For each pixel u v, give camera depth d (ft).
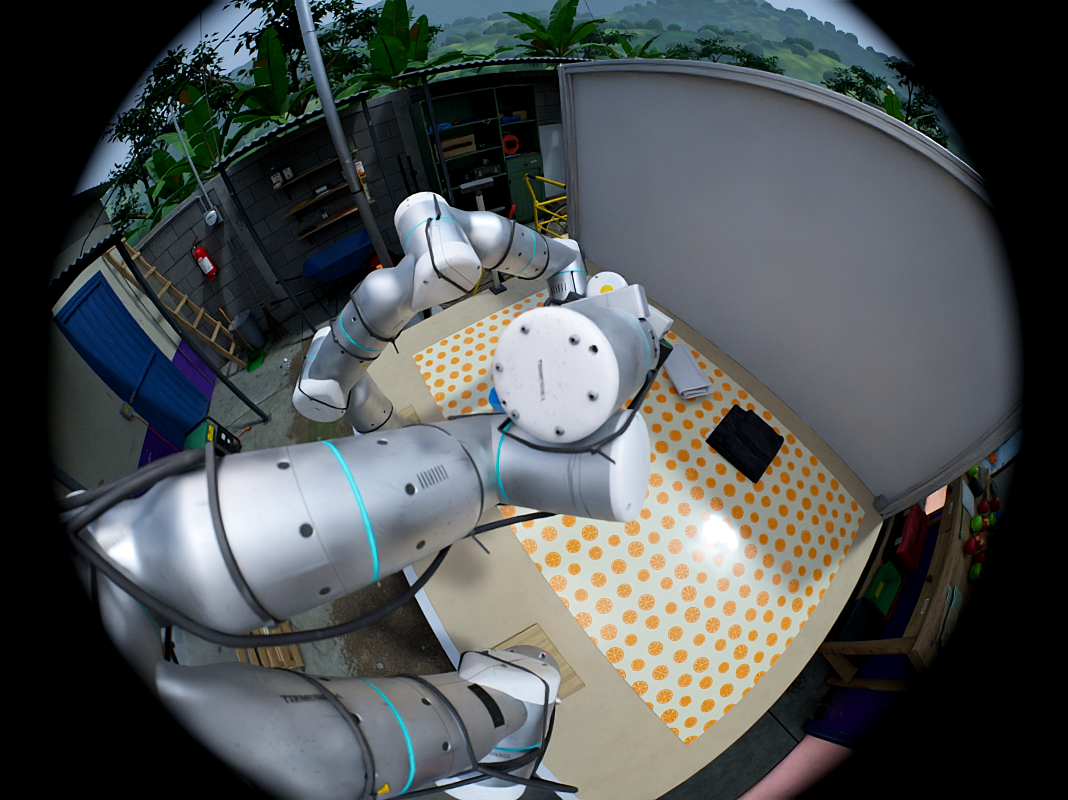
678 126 2.168
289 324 9.854
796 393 2.560
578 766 1.037
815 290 1.926
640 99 2.263
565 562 2.150
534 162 10.249
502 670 0.739
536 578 2.097
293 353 8.626
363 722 0.284
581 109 2.948
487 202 10.695
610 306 1.036
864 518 1.750
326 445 0.538
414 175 8.106
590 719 1.317
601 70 2.216
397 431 0.704
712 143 2.011
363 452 0.563
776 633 1.427
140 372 4.336
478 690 0.603
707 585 1.849
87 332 2.161
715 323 3.217
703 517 2.207
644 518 2.291
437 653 3.571
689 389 2.743
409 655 3.524
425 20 9.322
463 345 3.758
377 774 0.195
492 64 6.076
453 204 8.924
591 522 2.332
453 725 0.420
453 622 1.897
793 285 2.114
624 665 1.571
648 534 2.203
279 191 7.027
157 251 4.810
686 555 2.039
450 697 0.512
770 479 2.281
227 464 0.351
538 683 0.720
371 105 6.884
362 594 4.186
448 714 0.445
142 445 3.761
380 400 2.400
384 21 6.881
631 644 1.671
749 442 2.469
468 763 0.366
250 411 7.205
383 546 0.489
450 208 1.454
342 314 1.476
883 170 0.862
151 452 4.040
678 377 2.890
